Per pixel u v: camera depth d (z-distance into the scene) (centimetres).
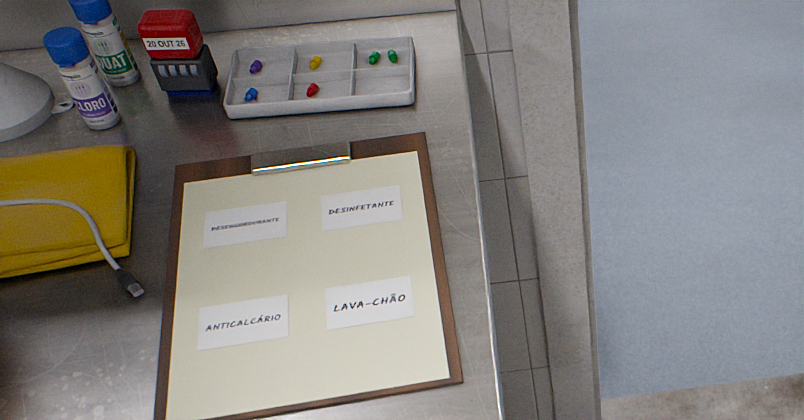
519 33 115.5
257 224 88.6
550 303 150.4
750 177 232.8
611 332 203.2
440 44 106.5
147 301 83.5
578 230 140.2
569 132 127.2
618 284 211.5
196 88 99.9
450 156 95.1
